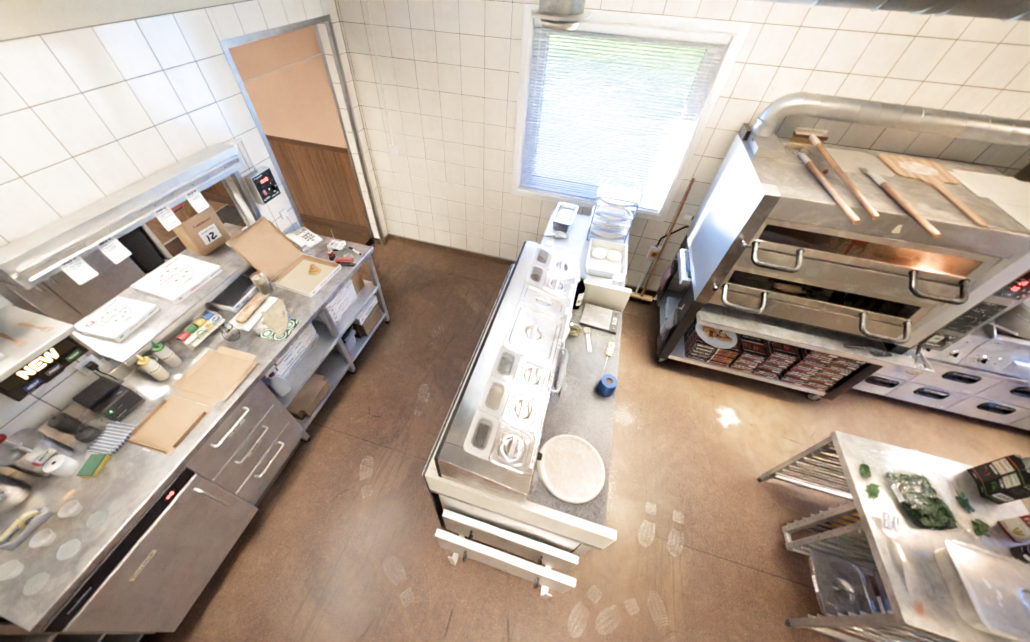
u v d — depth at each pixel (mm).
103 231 1606
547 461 1722
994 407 2718
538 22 2440
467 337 3361
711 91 2445
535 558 1876
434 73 2886
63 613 1332
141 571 1582
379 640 1925
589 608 2044
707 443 2732
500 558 1682
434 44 2739
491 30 2571
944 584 1528
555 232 3039
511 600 2057
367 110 3277
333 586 2075
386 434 2700
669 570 2178
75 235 1535
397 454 2602
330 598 2038
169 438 1723
